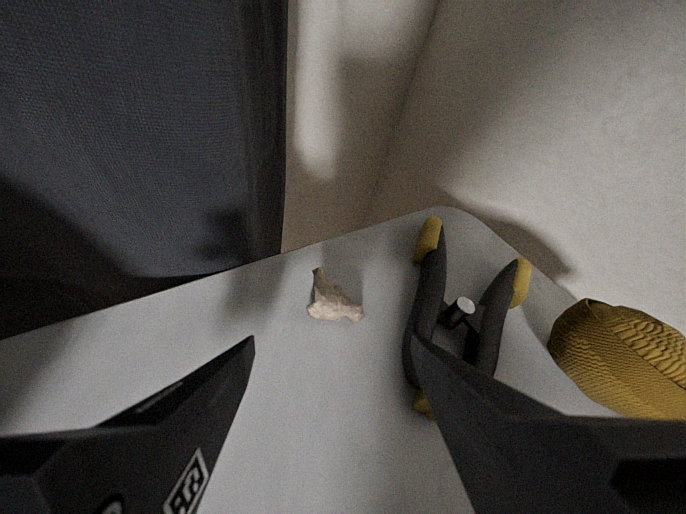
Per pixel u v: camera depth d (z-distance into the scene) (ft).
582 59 0.721
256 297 0.559
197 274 0.582
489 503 0.236
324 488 0.384
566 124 0.790
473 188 1.096
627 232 0.750
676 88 0.609
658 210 0.688
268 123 0.748
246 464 0.384
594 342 0.475
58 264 0.611
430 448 0.441
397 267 0.690
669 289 0.715
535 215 0.933
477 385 0.257
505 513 0.218
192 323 0.499
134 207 0.436
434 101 1.125
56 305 0.708
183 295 0.531
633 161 0.699
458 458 0.280
